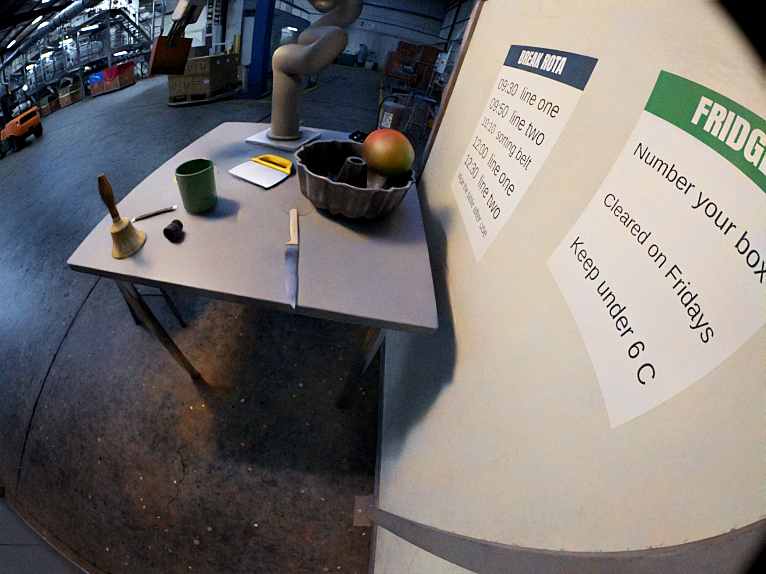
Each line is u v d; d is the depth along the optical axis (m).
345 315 0.396
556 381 0.232
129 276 0.352
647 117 0.105
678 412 0.087
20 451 0.412
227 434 0.852
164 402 0.850
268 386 1.003
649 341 0.129
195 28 10.110
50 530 0.296
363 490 0.831
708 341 0.073
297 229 0.478
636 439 0.118
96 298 1.009
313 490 0.801
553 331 0.252
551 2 0.159
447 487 0.385
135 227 0.415
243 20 4.000
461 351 0.465
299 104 0.657
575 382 0.205
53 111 5.935
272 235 0.463
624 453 0.125
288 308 0.392
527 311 0.304
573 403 0.201
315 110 3.497
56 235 1.164
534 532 0.179
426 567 0.339
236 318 1.151
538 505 0.194
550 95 0.242
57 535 0.305
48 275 0.973
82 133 2.567
